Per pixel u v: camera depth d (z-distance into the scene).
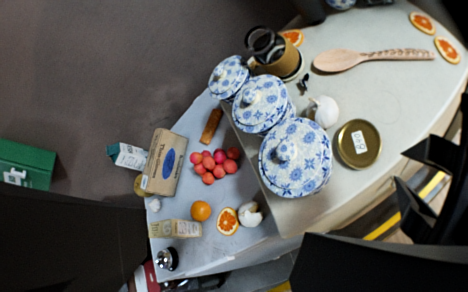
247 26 0.572
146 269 1.734
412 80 0.144
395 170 0.242
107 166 1.040
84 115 0.737
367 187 0.222
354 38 0.232
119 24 0.479
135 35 0.531
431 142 0.057
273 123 0.285
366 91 0.225
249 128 0.318
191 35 0.578
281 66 0.308
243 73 0.351
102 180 1.128
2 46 0.329
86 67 0.569
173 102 0.815
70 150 0.866
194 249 0.591
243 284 1.337
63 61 0.512
